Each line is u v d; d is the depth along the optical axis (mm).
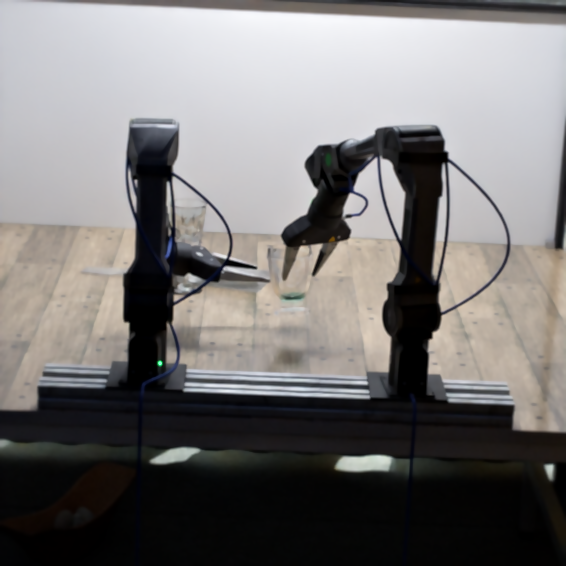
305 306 3396
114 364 2873
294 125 3846
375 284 3568
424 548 4019
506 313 3415
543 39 3798
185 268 3122
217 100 3828
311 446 2811
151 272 2775
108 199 3889
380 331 3264
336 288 3527
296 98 3829
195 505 4194
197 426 2788
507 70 3817
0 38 3783
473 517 4203
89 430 2798
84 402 2787
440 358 3127
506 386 2885
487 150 3867
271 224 3910
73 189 3882
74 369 2867
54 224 3904
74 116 3835
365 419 2801
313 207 3072
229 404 2798
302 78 3816
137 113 3834
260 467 4444
